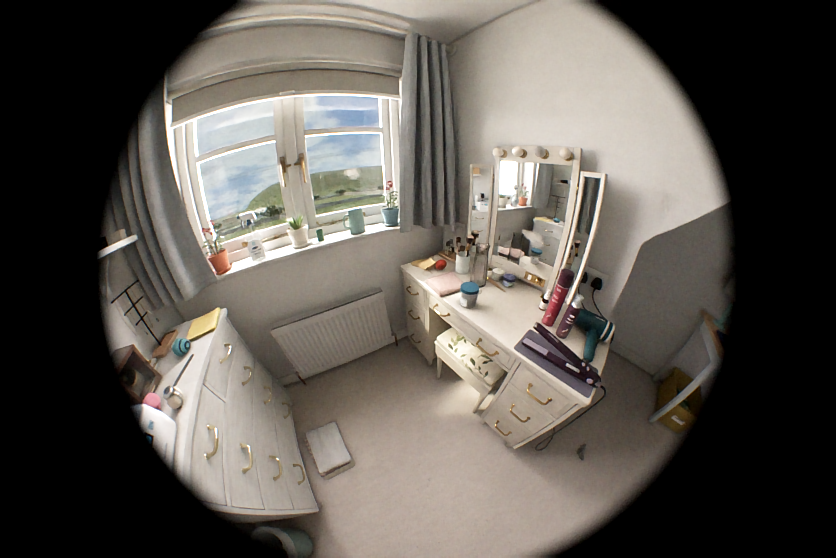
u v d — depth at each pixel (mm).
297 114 670
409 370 1234
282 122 646
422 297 972
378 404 989
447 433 807
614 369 879
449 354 899
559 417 384
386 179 1128
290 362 1011
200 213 551
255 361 684
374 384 1125
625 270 435
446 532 297
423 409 959
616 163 362
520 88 524
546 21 231
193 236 422
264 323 837
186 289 396
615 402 654
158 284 305
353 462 628
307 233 862
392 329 1337
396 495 487
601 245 506
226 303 669
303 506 275
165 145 209
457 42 598
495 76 578
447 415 912
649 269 725
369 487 516
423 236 1267
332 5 256
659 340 642
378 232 1022
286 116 627
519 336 563
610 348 1055
